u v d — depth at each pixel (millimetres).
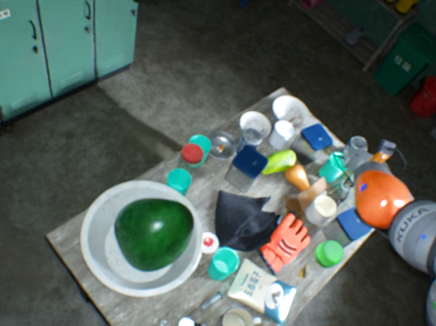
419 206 808
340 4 3228
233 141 1437
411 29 2747
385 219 928
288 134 1441
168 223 1014
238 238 1255
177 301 1133
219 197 1319
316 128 1448
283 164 1412
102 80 2406
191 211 1172
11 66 1781
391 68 2862
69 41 1924
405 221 802
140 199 1093
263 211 1347
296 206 1391
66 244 1141
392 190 928
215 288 1178
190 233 1084
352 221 1276
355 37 3051
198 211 1294
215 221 1277
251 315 1075
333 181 1486
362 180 1012
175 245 1041
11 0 1528
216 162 1408
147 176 1316
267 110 1592
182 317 1113
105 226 1163
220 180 1374
